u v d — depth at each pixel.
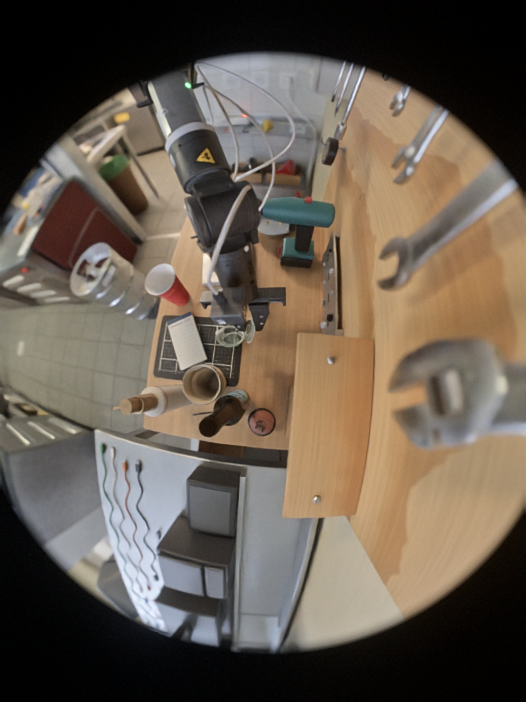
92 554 0.988
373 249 0.188
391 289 0.103
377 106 0.105
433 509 0.072
